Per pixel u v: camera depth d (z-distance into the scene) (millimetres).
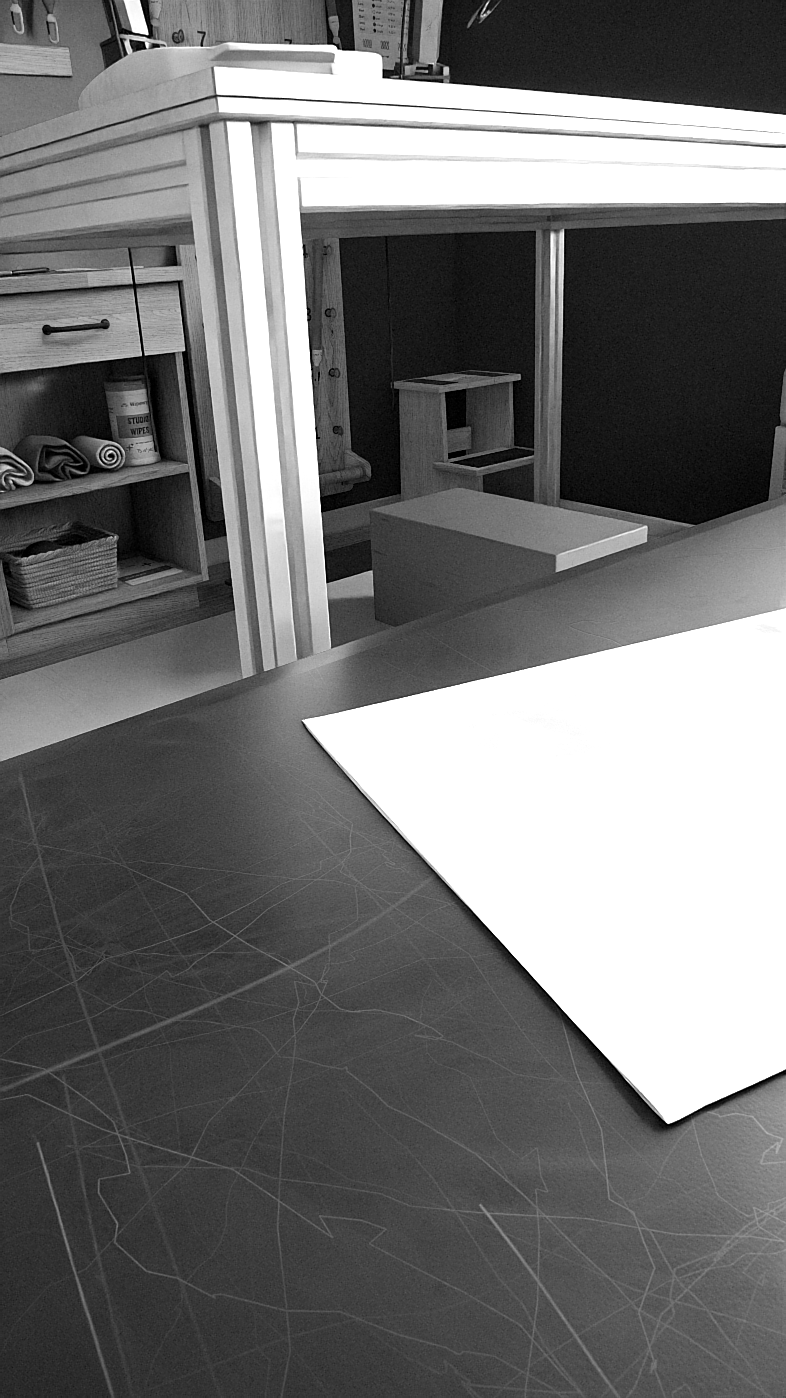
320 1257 174
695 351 2592
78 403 2465
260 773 340
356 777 332
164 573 2461
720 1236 174
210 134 496
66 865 293
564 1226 177
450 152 577
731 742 341
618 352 2775
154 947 256
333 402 2938
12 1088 214
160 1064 219
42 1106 209
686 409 2664
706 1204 180
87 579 2313
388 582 1636
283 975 244
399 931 258
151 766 348
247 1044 223
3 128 2196
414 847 292
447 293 3148
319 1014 231
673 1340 157
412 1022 227
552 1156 192
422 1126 200
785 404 2058
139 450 2333
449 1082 210
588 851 285
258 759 349
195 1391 153
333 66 762
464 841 293
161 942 258
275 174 510
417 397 2952
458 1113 202
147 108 513
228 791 329
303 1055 219
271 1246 177
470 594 1491
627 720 361
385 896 272
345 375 2938
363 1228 179
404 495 3129
